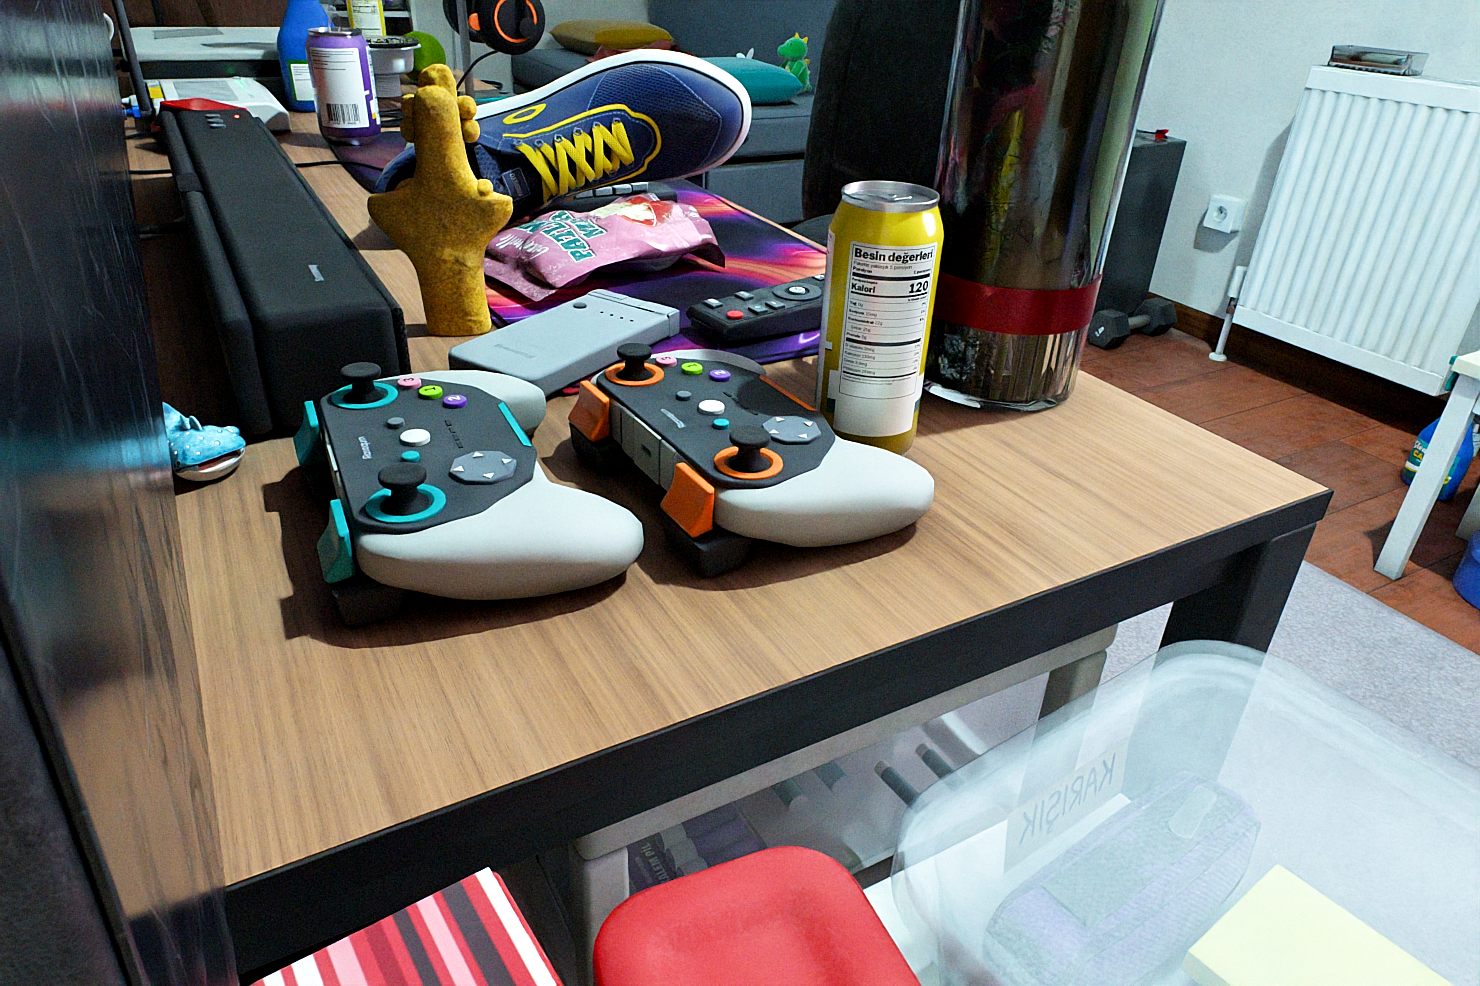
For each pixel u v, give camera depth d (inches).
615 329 23.43
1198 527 17.99
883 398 18.28
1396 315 84.25
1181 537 17.66
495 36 46.46
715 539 15.74
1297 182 89.12
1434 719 54.73
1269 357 100.32
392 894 12.36
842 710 15.34
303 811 11.56
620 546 15.07
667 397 18.16
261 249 21.89
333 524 14.33
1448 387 75.94
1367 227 84.94
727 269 30.02
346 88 41.82
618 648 14.35
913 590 15.91
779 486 15.59
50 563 3.37
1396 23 84.45
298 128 46.72
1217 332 104.81
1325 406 92.22
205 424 19.99
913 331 17.79
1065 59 18.24
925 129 52.36
